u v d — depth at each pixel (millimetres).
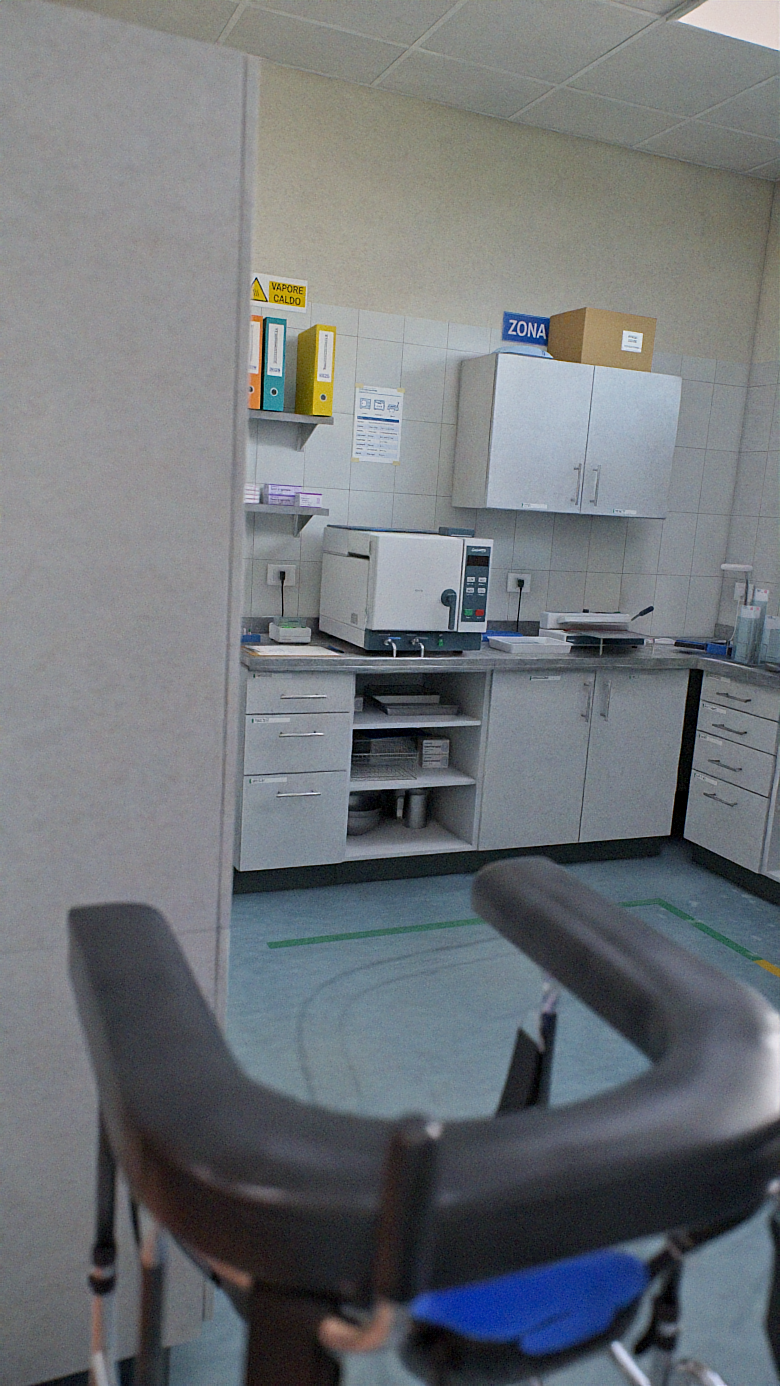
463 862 4114
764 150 4338
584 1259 911
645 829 4371
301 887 3851
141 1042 837
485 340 4305
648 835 4384
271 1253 675
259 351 3655
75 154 1265
